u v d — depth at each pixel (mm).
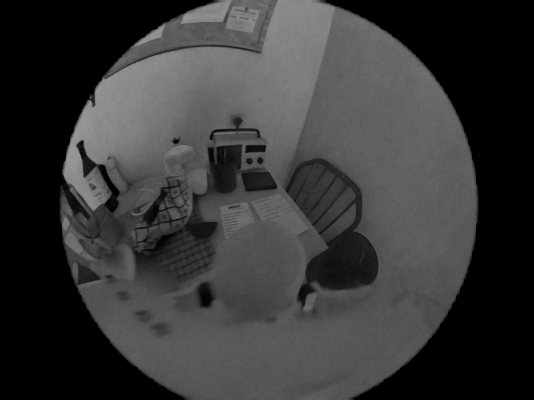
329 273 142
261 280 54
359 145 316
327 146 451
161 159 320
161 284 96
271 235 75
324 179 524
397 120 143
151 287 73
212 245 217
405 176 188
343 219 471
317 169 547
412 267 157
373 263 119
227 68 196
